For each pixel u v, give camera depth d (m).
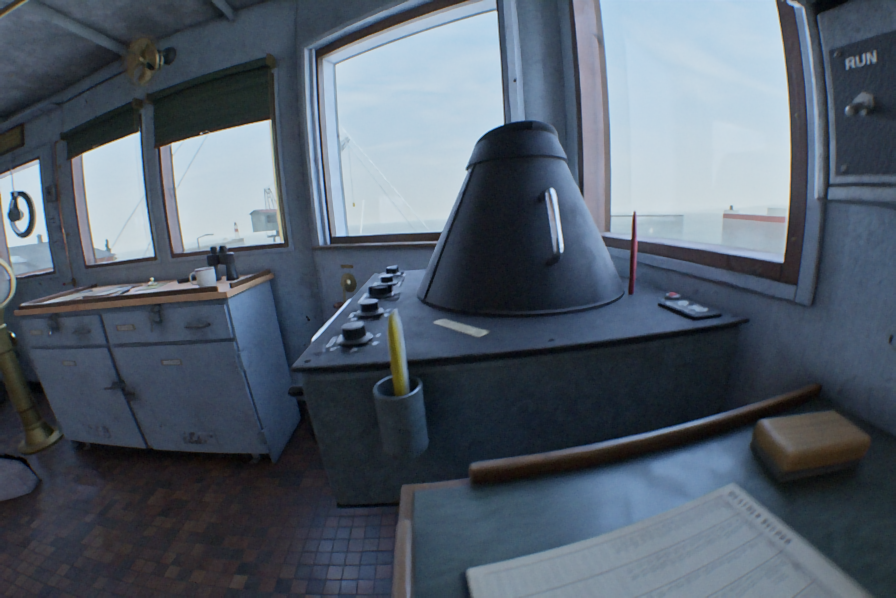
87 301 1.097
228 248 1.572
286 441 1.544
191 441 1.297
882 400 0.218
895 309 0.210
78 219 1.563
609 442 0.267
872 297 0.235
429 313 0.499
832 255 0.280
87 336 1.130
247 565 0.856
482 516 0.222
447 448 0.375
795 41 0.260
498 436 0.378
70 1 0.742
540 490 0.242
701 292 0.506
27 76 1.038
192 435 1.291
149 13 1.059
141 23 1.106
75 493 0.969
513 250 0.470
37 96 1.268
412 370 0.347
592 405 0.383
